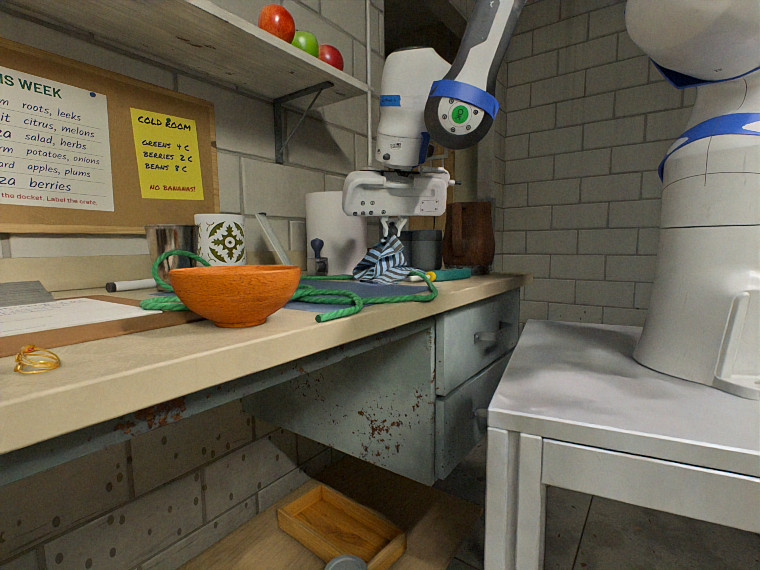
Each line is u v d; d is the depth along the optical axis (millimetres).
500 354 873
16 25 630
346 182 712
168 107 809
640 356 411
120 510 796
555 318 2442
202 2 639
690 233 364
